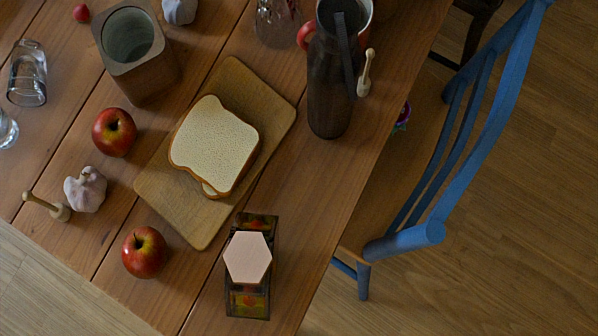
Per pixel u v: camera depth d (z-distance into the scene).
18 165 0.795
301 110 0.814
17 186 0.788
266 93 0.811
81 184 0.745
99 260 0.764
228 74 0.818
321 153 0.799
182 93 0.820
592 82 1.632
